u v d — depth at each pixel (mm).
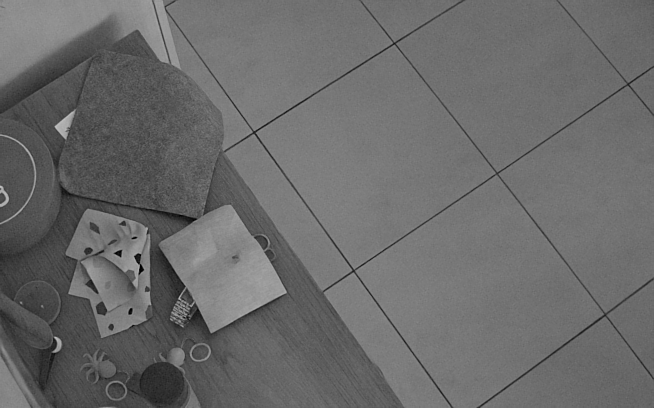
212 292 1614
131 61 1768
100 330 1634
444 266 2547
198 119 1733
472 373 2469
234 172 1711
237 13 2760
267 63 2715
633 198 2593
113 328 1634
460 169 2622
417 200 2599
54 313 1620
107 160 1715
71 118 1743
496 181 2611
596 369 2467
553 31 2734
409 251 2560
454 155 2633
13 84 1797
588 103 2671
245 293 1628
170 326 1636
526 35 2731
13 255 1674
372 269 2547
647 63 2704
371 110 2672
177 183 1686
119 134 1728
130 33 1790
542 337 2492
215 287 1618
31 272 1665
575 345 2485
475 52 2718
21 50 1733
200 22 2754
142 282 1644
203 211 1678
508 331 2498
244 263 1638
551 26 2738
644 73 2697
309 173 2623
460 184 2610
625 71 2698
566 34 2731
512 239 2565
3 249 1644
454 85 2690
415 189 2607
